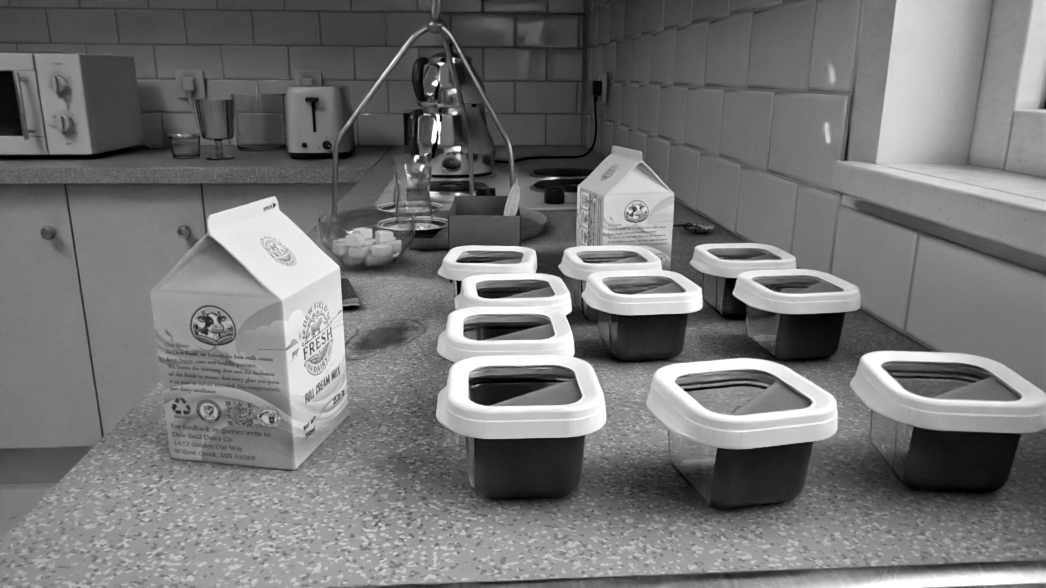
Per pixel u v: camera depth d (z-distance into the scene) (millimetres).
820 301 614
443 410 425
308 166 1992
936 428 412
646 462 474
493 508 423
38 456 2239
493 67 2532
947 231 652
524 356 473
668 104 1520
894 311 726
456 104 1674
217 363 450
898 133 757
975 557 382
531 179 1721
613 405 556
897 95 747
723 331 719
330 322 497
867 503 430
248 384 450
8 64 2024
